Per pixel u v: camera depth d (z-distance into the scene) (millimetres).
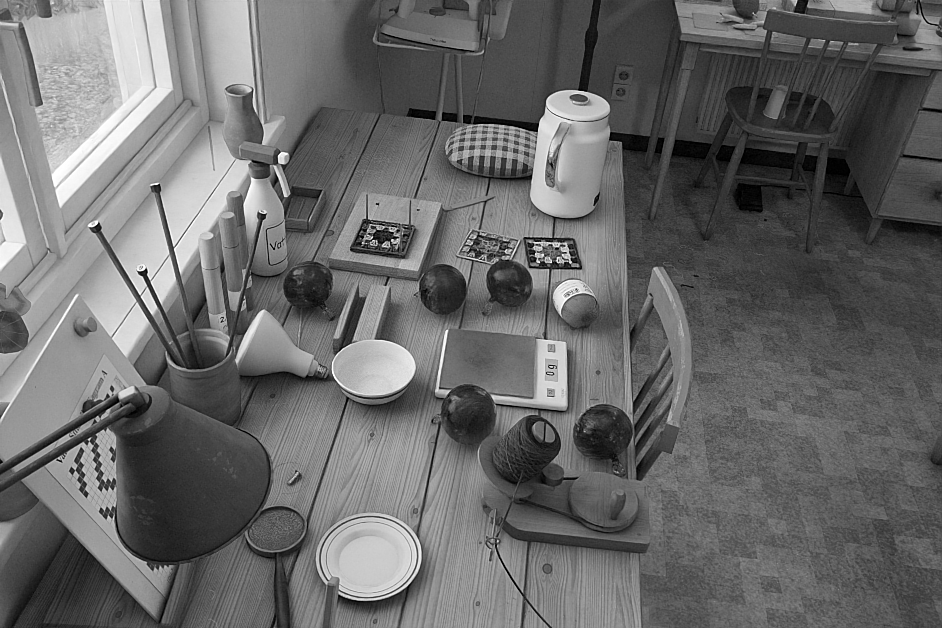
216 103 1743
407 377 1381
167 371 1388
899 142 3037
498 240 1742
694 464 2346
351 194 1851
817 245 3262
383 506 1207
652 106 3644
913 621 2009
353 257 1629
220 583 1094
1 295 920
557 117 1704
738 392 2585
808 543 2164
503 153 1900
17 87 1127
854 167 3431
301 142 2016
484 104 3726
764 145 3691
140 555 752
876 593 2062
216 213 1501
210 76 1709
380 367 1411
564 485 1231
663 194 3482
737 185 3503
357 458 1273
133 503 729
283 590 1073
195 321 1489
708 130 3587
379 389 1380
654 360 2673
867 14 2911
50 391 942
